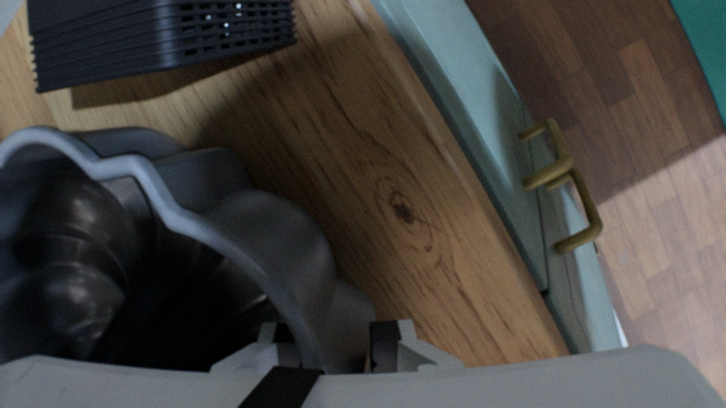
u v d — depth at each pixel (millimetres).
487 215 219
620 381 110
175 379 115
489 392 112
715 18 771
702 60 810
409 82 208
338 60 209
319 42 209
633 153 927
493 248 220
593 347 314
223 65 223
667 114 880
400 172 219
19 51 256
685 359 114
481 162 240
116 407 101
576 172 443
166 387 111
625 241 991
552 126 412
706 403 93
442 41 320
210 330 232
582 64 899
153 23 124
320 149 225
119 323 219
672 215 943
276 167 234
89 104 252
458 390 113
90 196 261
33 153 169
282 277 152
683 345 1029
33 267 258
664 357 117
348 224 235
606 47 874
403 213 226
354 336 180
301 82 217
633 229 978
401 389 115
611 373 114
